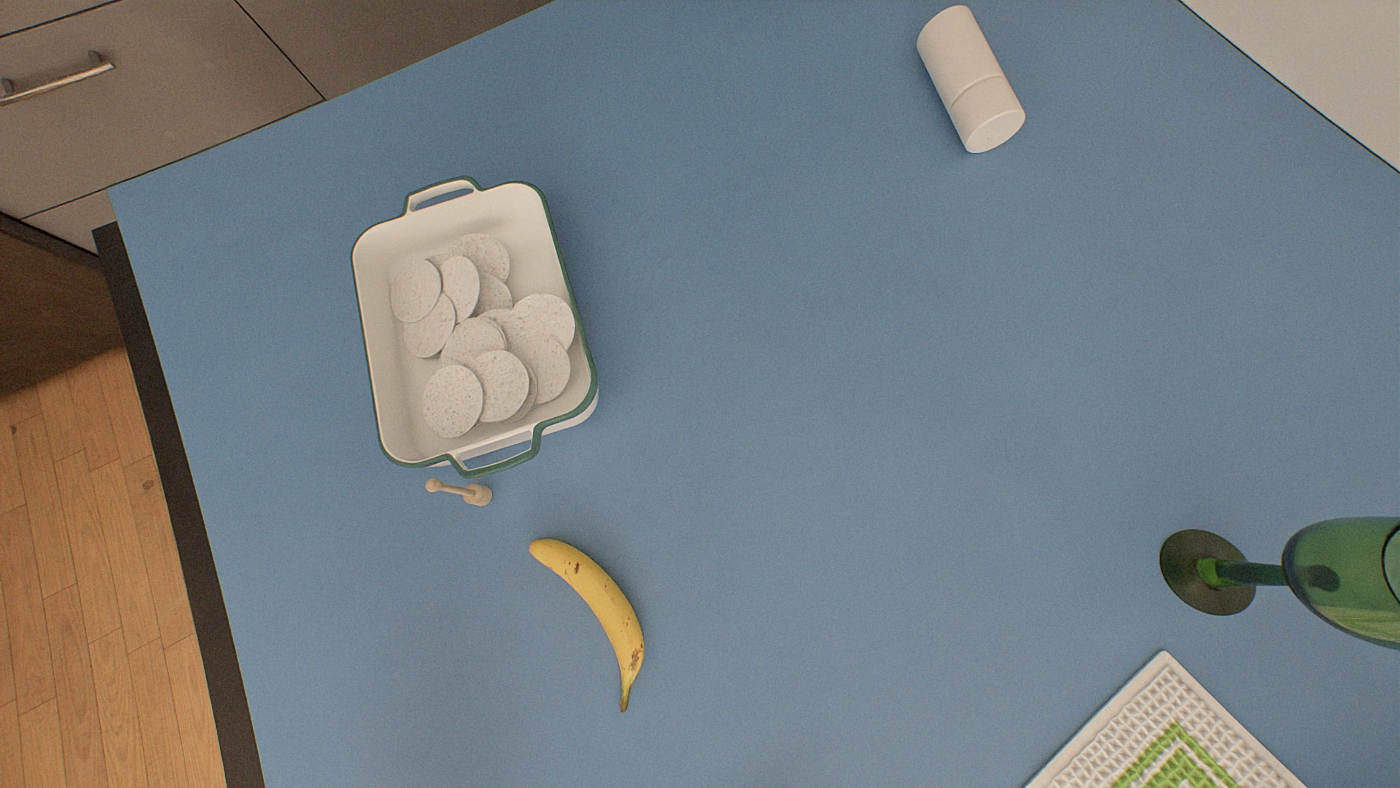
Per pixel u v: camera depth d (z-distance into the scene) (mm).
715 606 551
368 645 558
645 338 640
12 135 1043
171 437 639
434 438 605
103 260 713
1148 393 590
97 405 1470
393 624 563
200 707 1243
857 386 609
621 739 521
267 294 684
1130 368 599
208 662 566
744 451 595
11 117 1022
